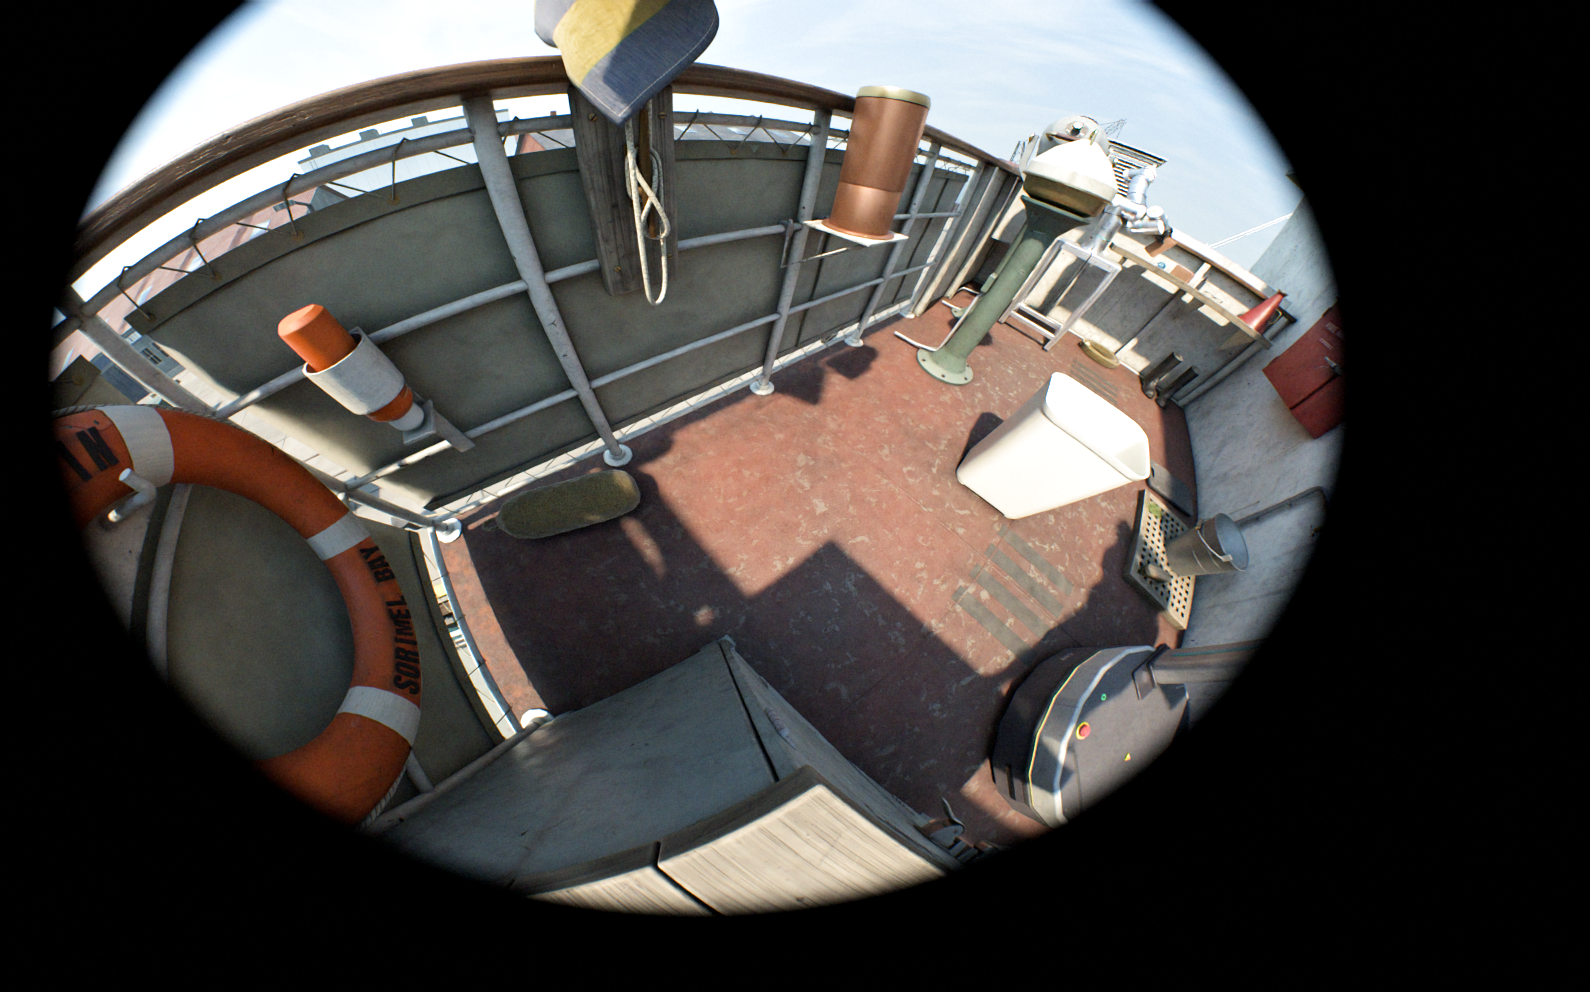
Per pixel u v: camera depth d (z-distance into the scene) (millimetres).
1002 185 1266
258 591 190
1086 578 596
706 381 1054
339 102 131
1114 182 458
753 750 132
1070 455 568
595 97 232
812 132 503
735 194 583
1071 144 490
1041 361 1470
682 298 741
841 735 414
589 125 305
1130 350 1425
